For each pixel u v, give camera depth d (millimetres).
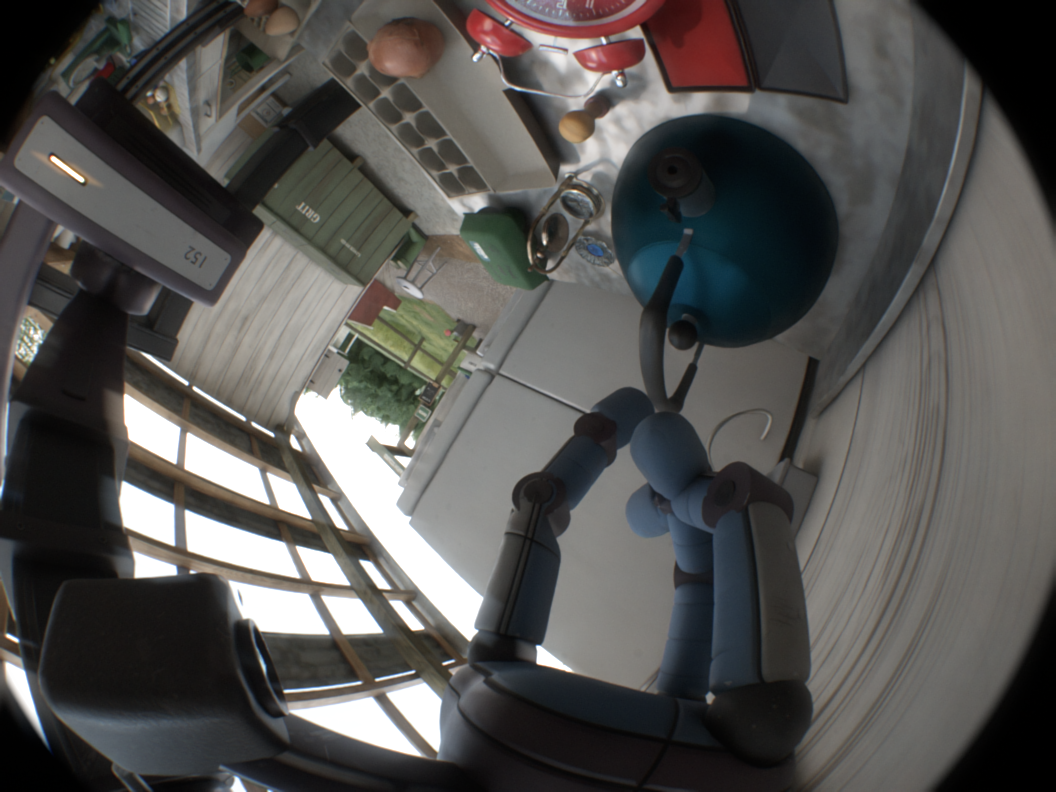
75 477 58
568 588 451
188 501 1093
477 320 4537
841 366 219
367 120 1401
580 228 387
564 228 355
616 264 450
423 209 2269
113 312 175
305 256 2277
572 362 598
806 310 203
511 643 69
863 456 146
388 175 1969
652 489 105
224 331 1982
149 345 349
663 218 205
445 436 677
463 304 4174
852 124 80
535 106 249
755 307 199
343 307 2744
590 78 189
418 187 1982
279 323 2340
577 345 606
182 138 544
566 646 412
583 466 108
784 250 163
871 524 104
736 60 99
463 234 466
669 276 184
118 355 145
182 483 1104
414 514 641
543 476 106
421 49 169
